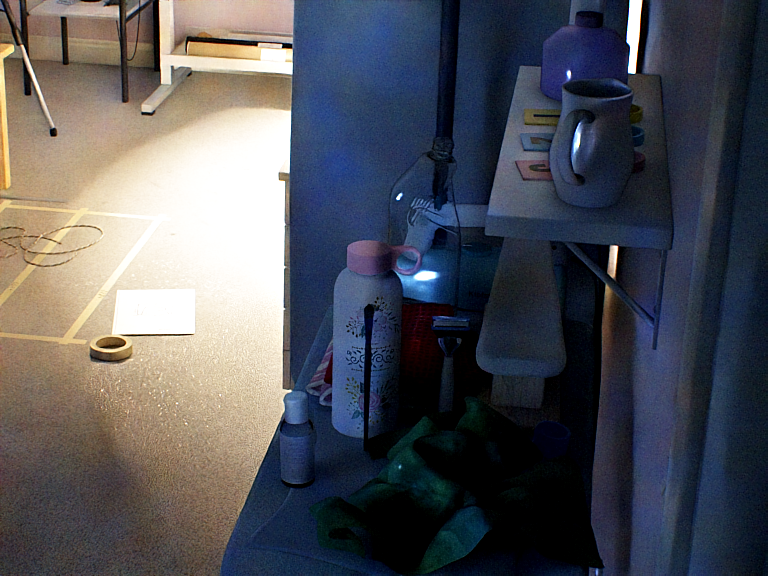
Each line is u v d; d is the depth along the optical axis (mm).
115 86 6164
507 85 2308
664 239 1346
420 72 2316
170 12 5958
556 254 2124
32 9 5942
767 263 876
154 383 3828
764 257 874
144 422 3644
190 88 6175
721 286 891
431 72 2321
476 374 1882
